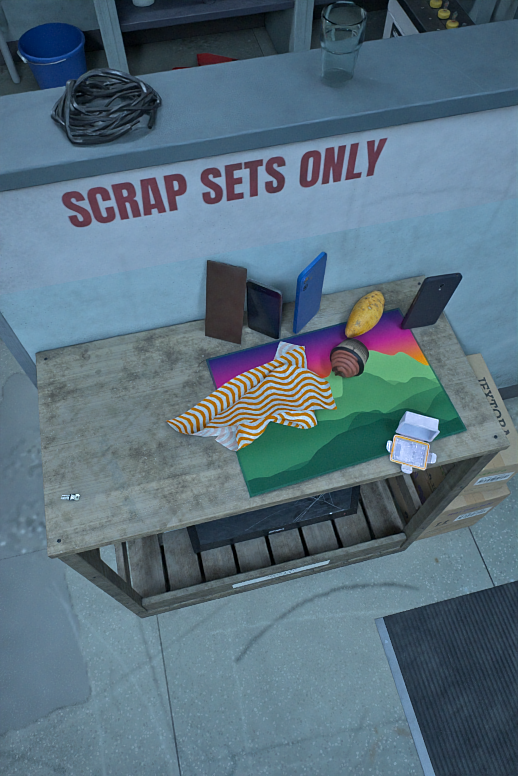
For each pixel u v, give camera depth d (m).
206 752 1.360
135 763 1.351
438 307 1.006
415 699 1.411
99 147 0.713
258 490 0.895
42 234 0.812
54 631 1.496
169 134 0.724
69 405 0.977
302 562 1.434
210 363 1.013
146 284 0.955
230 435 0.942
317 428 0.948
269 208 0.875
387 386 0.987
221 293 0.971
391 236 1.001
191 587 1.405
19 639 1.487
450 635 1.483
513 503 1.659
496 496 1.382
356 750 1.360
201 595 1.453
